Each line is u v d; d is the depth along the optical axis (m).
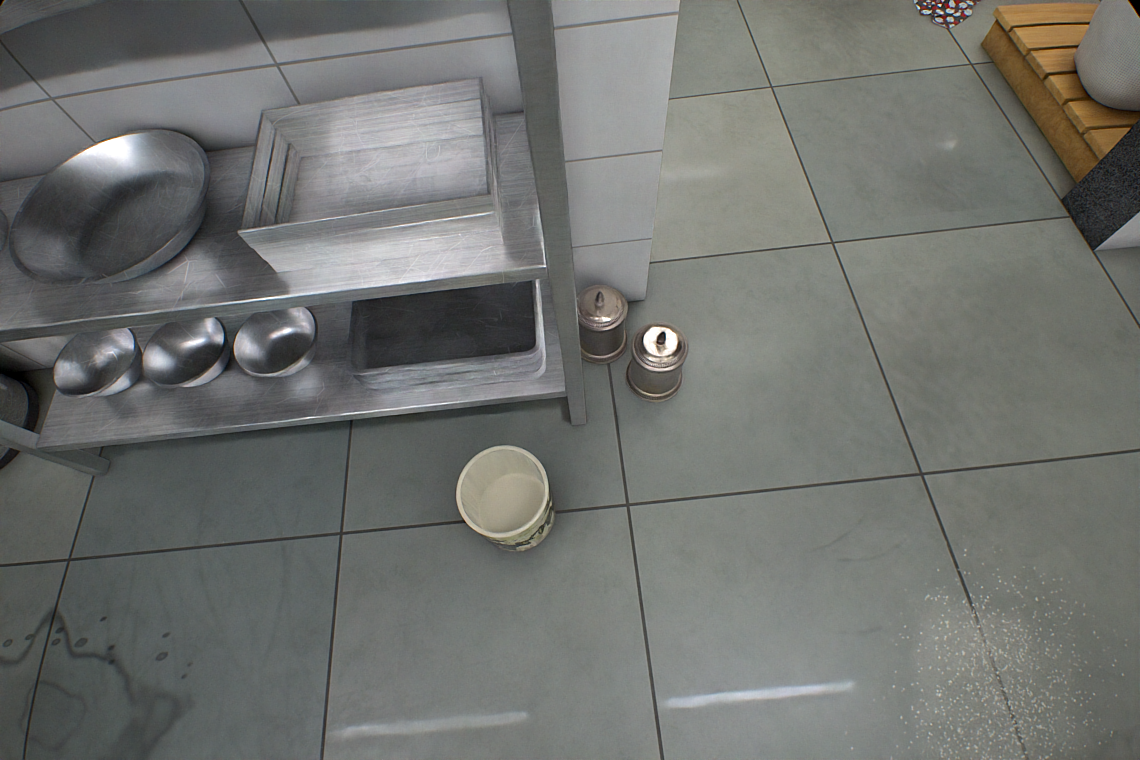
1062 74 1.256
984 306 1.112
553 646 0.896
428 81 0.685
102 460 1.082
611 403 1.078
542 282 1.021
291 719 0.876
